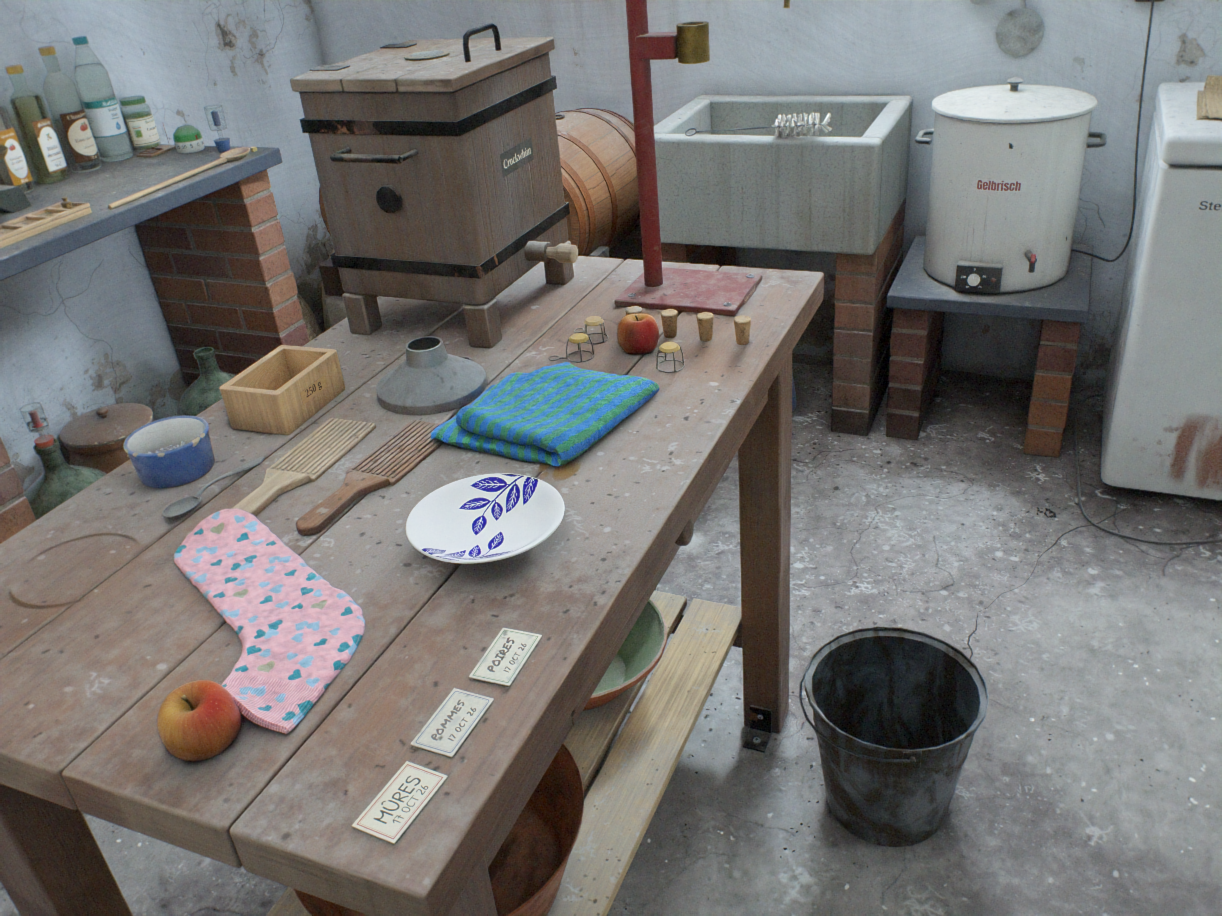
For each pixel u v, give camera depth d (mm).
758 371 1253
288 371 1305
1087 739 1809
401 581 937
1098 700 1886
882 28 2668
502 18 3054
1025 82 2600
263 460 1161
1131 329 2230
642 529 979
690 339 1350
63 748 785
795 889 1595
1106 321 2814
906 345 2615
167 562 993
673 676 1681
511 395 1181
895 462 2652
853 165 2372
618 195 2742
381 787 727
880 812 1596
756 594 1729
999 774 1757
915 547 2331
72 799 782
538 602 895
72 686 846
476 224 1295
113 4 2613
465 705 788
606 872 1367
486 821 716
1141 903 1530
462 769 735
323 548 993
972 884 1579
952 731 1686
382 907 673
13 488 2083
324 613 895
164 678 851
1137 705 1868
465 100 1234
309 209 3394
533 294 1534
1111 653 1989
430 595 918
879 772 1537
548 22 3007
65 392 2636
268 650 857
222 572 961
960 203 2430
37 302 2529
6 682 857
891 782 1543
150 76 2745
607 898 1333
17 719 817
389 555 974
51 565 1004
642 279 1525
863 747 1517
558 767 1399
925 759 1506
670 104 2986
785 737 1867
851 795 1610
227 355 2865
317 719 791
